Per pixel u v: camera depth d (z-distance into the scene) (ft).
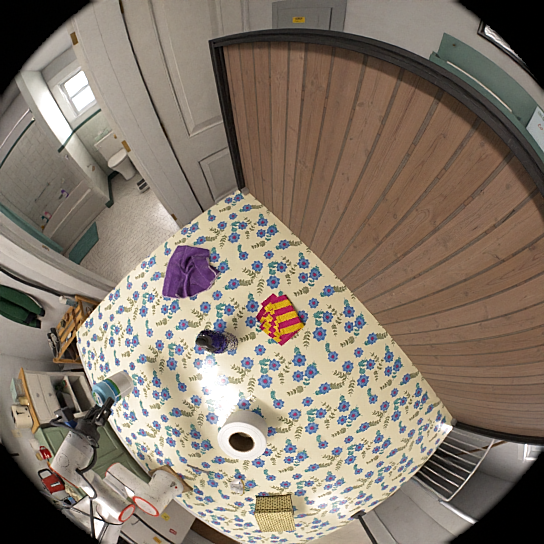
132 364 1.813
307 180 1.525
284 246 2.415
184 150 2.926
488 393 0.666
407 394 1.652
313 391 1.769
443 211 0.694
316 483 1.236
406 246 1.083
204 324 2.054
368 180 1.021
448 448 3.840
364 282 1.816
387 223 1.118
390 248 1.233
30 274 1.447
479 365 0.779
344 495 1.082
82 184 5.417
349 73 0.547
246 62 0.863
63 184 4.498
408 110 0.497
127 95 1.285
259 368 1.877
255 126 1.483
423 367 1.621
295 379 1.828
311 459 1.413
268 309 2.086
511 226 0.339
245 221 2.565
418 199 0.798
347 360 1.887
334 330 2.022
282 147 1.449
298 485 1.236
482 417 0.721
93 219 5.881
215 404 1.704
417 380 1.707
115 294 2.166
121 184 6.594
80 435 0.428
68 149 2.797
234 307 2.131
